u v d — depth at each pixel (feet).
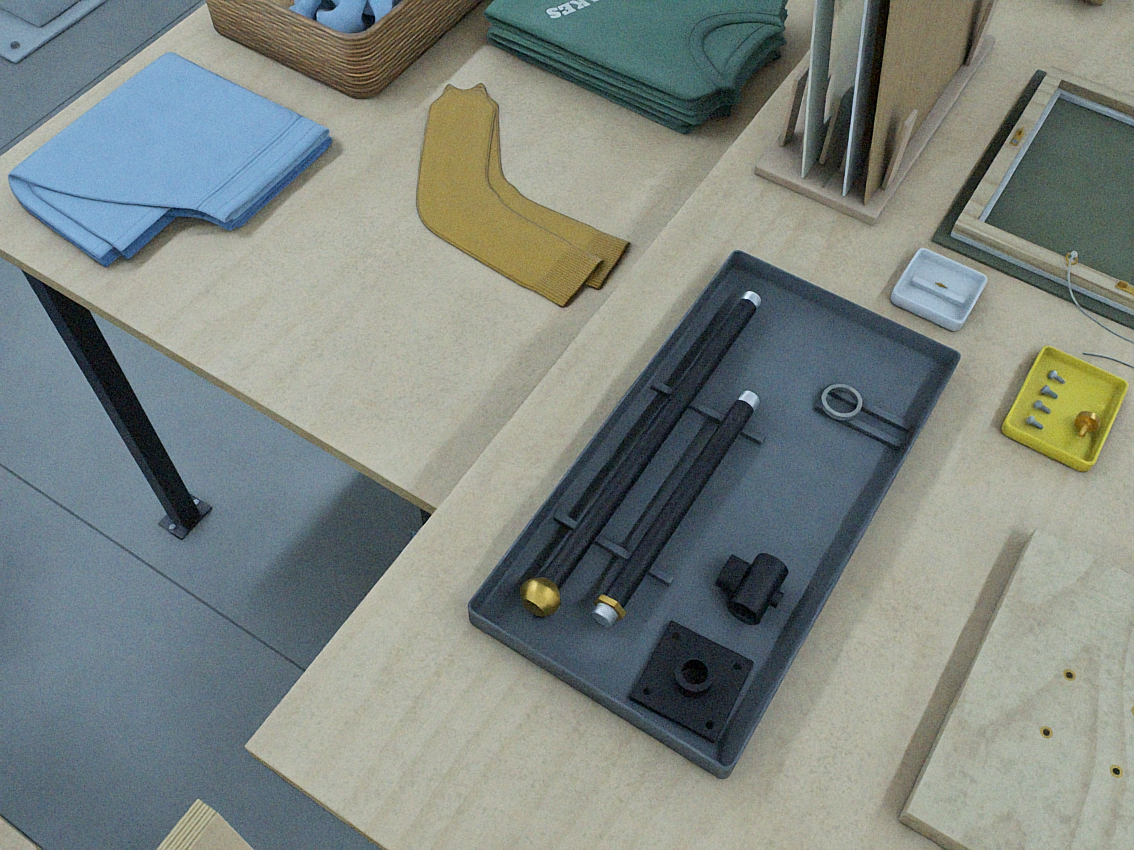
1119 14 4.806
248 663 6.194
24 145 4.631
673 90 4.568
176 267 4.271
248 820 5.724
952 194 4.184
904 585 3.280
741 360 3.721
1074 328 3.832
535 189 4.532
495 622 3.185
